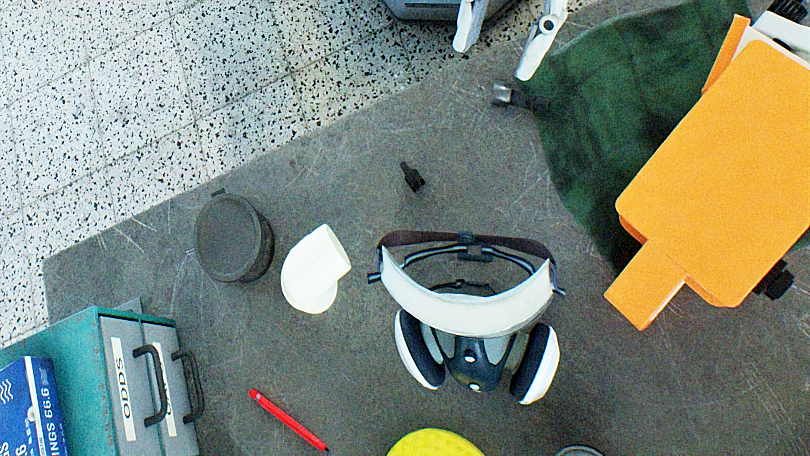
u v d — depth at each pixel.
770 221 0.789
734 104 0.823
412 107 1.125
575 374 0.952
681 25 1.018
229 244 1.095
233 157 2.130
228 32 2.258
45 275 1.294
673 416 0.906
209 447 1.100
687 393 0.907
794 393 0.873
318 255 1.021
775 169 0.796
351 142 1.146
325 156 1.156
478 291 1.019
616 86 1.026
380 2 2.091
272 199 1.169
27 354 0.998
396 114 1.131
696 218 0.818
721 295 0.799
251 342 1.118
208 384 1.126
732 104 0.824
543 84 1.061
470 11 0.739
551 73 1.061
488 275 1.020
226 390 1.113
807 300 0.891
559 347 0.966
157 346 1.088
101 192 2.271
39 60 2.521
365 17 2.095
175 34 2.332
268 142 2.101
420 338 0.967
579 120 1.031
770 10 0.887
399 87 1.998
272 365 1.097
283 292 1.079
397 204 1.092
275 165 1.184
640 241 0.874
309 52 2.132
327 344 1.075
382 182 1.110
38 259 2.291
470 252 1.036
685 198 0.826
